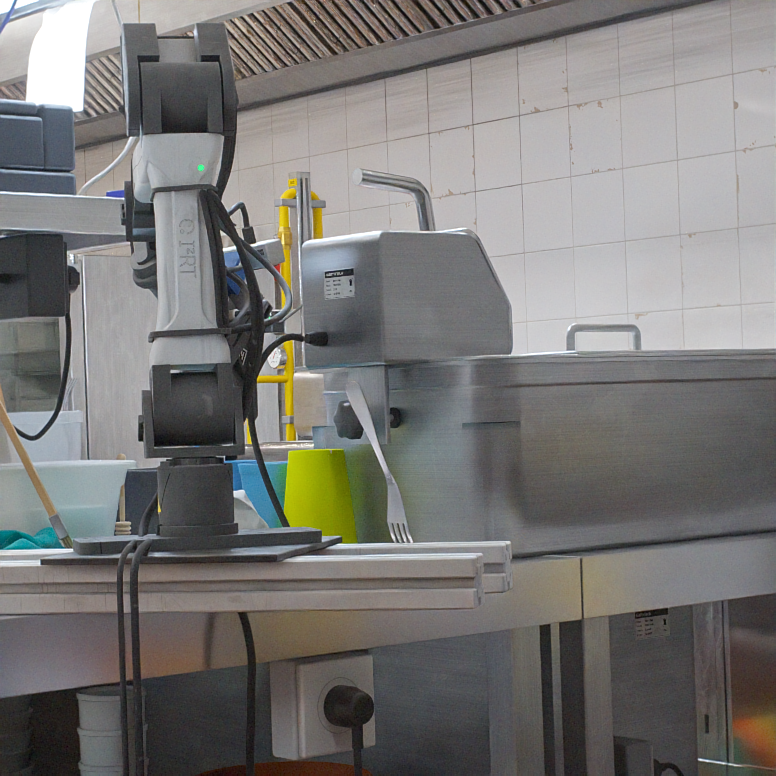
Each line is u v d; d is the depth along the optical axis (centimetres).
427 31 595.0
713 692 413.1
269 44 642.6
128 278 635.9
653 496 211.7
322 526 207.1
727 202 526.9
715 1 528.7
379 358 198.6
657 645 272.0
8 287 232.7
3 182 237.8
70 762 271.3
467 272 205.6
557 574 195.7
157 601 156.3
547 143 578.5
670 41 541.2
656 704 271.5
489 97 597.1
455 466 200.6
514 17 568.3
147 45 169.0
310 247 206.8
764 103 516.7
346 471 210.4
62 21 324.3
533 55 582.2
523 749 196.1
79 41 319.8
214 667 169.1
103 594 157.4
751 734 402.8
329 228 657.8
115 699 232.5
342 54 625.9
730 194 526.1
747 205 521.7
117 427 631.5
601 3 546.3
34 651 158.0
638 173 551.2
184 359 163.8
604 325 227.4
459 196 608.3
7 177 238.2
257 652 172.0
